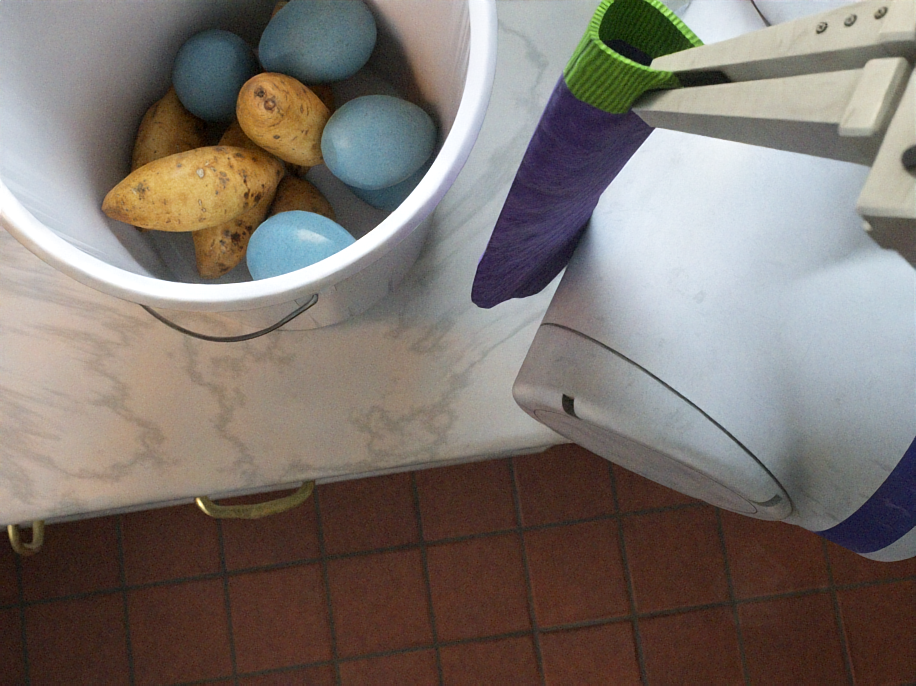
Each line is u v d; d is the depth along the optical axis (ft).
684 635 5.435
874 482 1.733
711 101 1.130
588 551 5.485
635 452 1.837
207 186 2.239
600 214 1.882
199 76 2.372
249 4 2.500
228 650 5.411
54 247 1.746
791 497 1.761
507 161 2.661
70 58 2.199
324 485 5.520
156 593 5.445
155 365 2.589
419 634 5.426
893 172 0.893
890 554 1.839
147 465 2.558
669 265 1.721
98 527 5.486
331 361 2.593
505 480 5.529
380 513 5.503
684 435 1.659
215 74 2.362
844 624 5.448
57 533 5.481
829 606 5.458
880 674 5.418
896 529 1.777
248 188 2.298
